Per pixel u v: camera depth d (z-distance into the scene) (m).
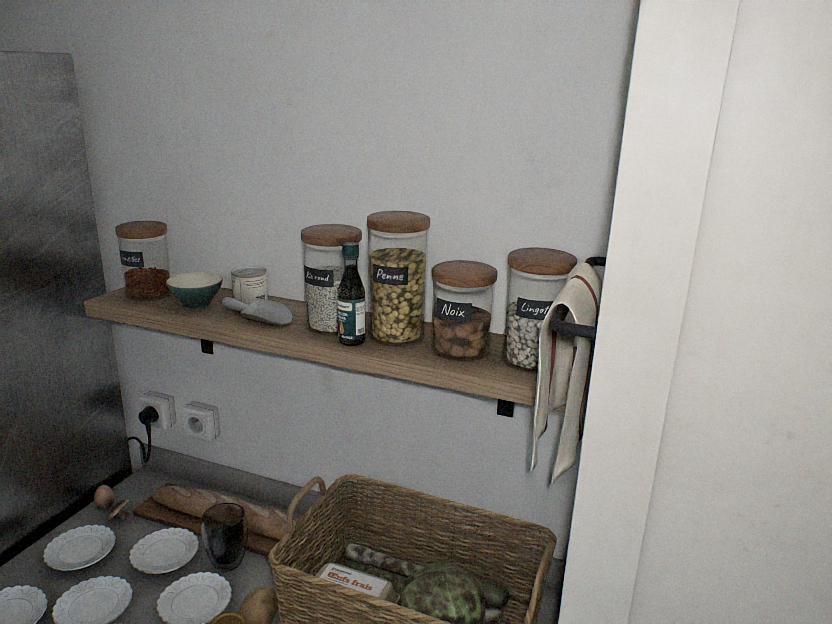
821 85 0.483
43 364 1.332
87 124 1.371
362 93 1.122
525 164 1.055
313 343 1.102
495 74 1.029
